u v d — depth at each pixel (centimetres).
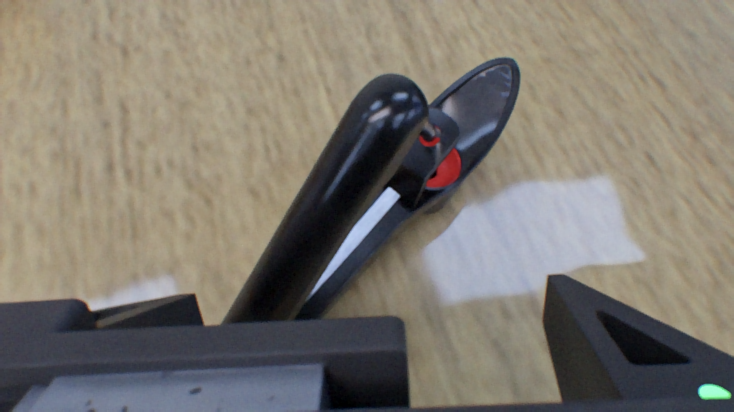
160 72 24.1
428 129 15.1
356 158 11.8
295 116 23.3
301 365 6.8
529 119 24.0
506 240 20.8
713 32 27.8
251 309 13.9
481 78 19.3
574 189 22.2
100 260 19.4
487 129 19.2
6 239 19.6
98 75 23.8
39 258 19.3
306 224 12.7
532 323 19.2
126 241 19.8
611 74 25.8
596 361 9.6
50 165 21.3
